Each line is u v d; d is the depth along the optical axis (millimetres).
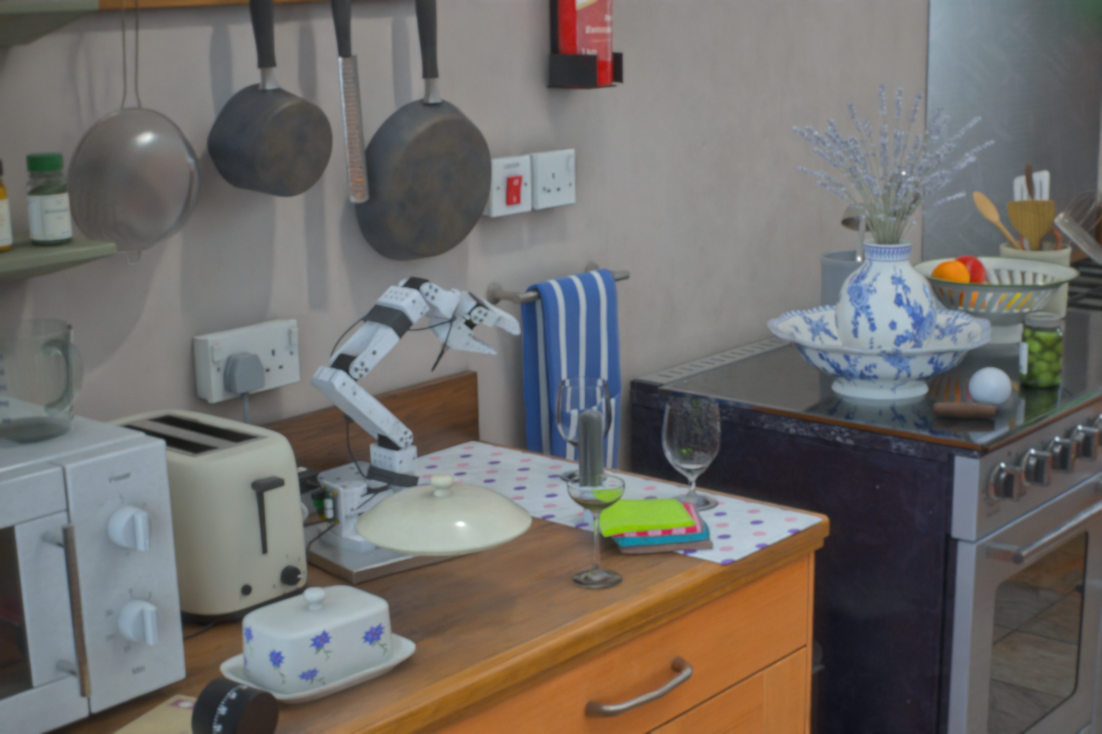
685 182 2874
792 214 3144
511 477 2347
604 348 2641
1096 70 4089
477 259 2509
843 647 2630
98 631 1559
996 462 2457
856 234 3333
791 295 3184
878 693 2604
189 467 1783
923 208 3523
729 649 2065
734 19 2911
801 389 2738
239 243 2162
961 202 3645
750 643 2100
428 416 2452
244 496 1810
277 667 1623
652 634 1934
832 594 2623
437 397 2461
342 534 2010
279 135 2038
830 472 2578
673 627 1964
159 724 1572
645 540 2030
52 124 1925
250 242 2176
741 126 2976
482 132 2475
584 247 2695
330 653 1642
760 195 3054
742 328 3074
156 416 1971
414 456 2043
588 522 2148
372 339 1985
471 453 2469
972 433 2460
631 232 2782
